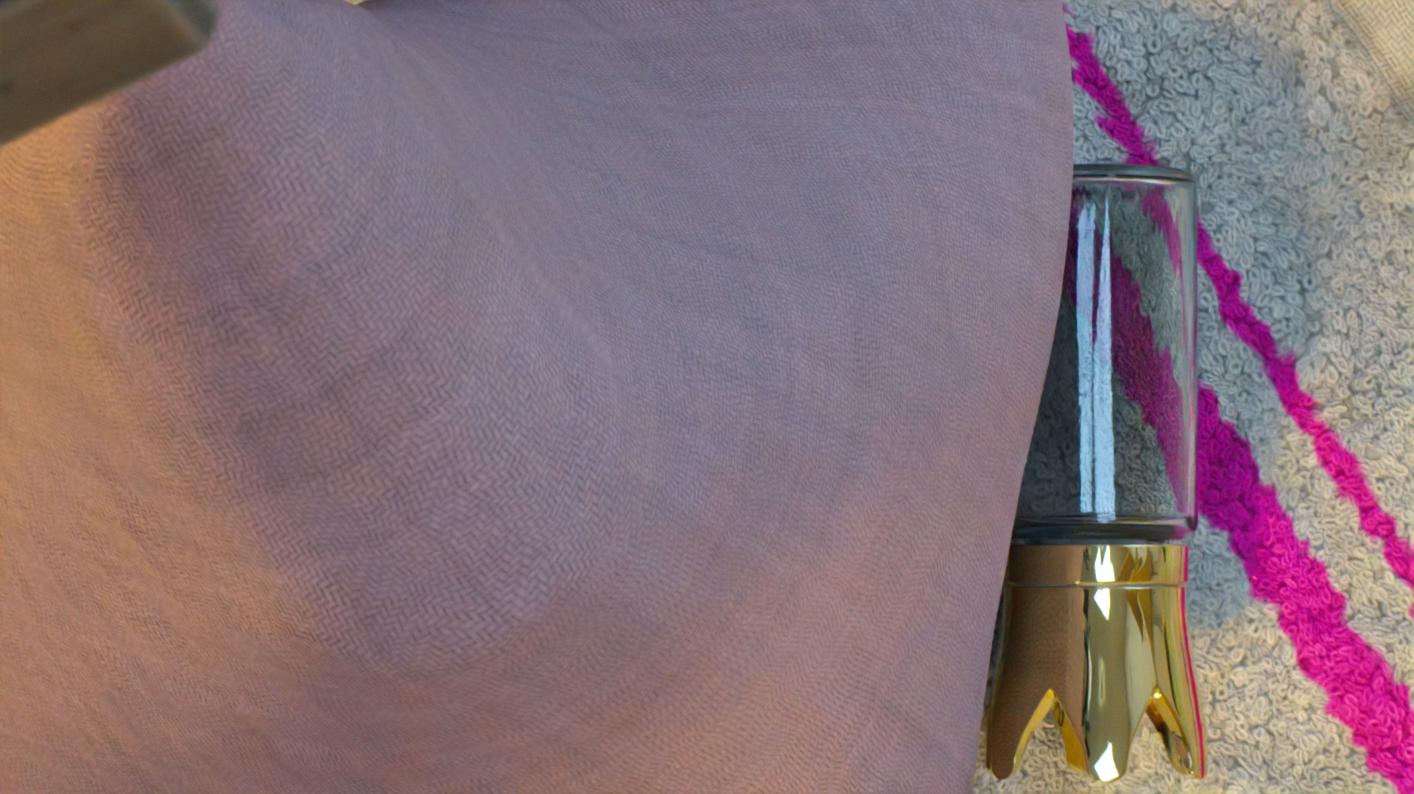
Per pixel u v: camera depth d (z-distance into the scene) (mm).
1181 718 607
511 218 448
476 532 437
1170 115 638
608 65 539
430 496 432
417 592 440
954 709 573
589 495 446
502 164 464
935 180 548
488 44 526
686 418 470
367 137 411
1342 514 637
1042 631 609
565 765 493
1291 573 636
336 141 405
